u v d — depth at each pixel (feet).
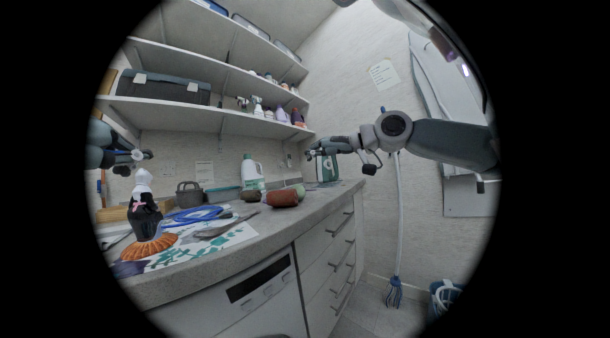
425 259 1.155
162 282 0.186
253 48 2.030
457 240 0.833
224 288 0.383
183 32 1.160
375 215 1.982
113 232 0.324
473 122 0.652
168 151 1.401
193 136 1.728
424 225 1.266
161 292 0.172
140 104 0.708
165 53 0.867
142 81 0.709
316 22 2.404
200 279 0.270
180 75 1.309
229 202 1.524
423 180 1.327
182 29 1.102
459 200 0.874
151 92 0.814
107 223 0.441
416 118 1.338
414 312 0.881
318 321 0.783
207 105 1.369
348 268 1.417
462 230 0.802
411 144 0.380
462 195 0.846
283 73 3.020
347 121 2.378
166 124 1.223
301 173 3.667
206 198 1.725
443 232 1.016
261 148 2.790
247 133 2.364
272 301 0.540
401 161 1.607
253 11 1.893
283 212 0.863
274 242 0.527
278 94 2.591
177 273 0.227
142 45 0.611
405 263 1.407
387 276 1.620
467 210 0.774
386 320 0.978
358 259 1.769
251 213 0.914
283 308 0.576
